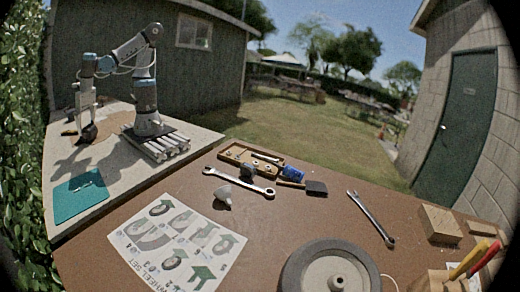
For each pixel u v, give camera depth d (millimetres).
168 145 511
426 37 1242
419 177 1407
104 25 1081
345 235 305
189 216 324
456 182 691
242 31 3615
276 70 14691
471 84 499
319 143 2728
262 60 11325
